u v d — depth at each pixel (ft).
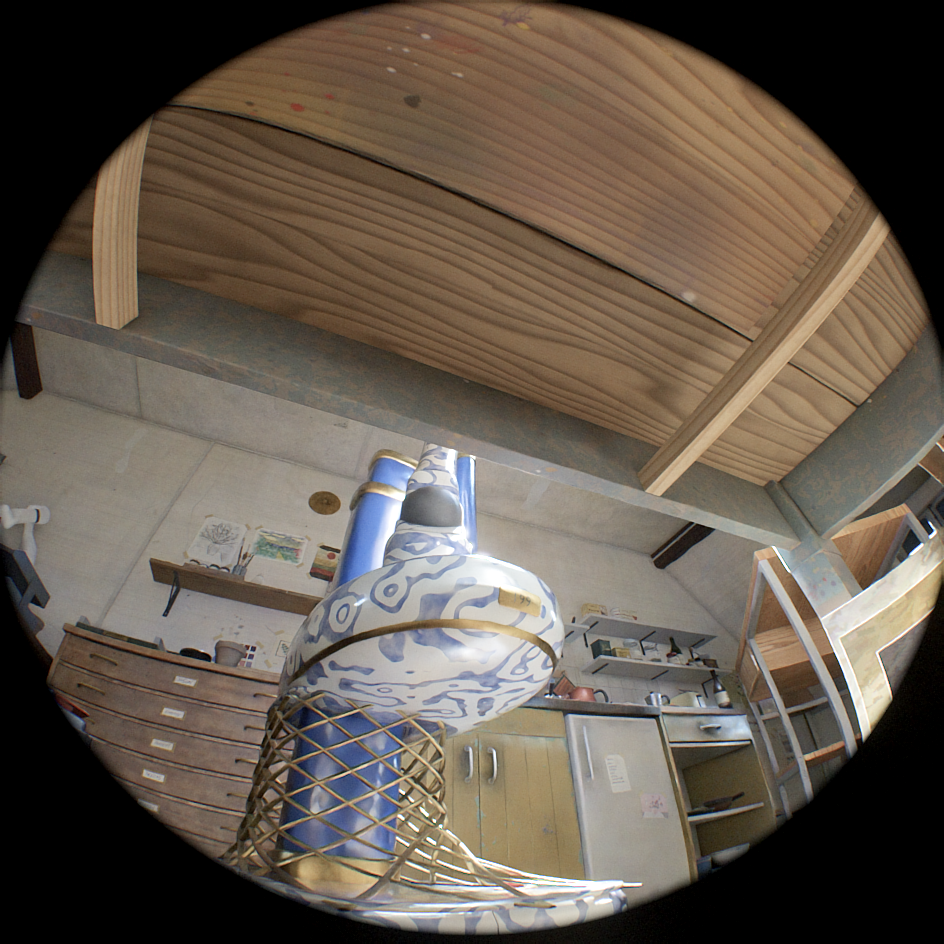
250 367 1.127
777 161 0.843
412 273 1.315
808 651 3.080
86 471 7.166
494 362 1.536
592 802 4.802
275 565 7.540
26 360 7.020
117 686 3.767
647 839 4.623
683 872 4.341
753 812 5.729
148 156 1.017
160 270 1.260
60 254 1.152
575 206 0.937
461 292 1.360
